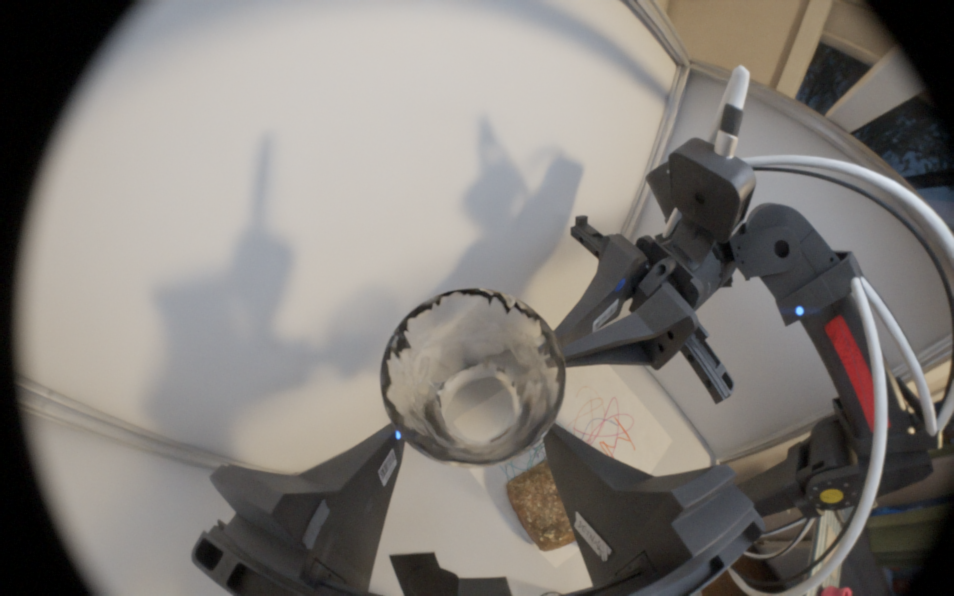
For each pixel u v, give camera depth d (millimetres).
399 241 172
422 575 228
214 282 72
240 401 132
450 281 243
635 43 91
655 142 251
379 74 66
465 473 369
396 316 228
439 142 128
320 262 135
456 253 221
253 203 70
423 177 143
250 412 149
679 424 436
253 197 68
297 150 71
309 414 226
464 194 176
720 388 91
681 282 116
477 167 162
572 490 73
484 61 87
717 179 60
